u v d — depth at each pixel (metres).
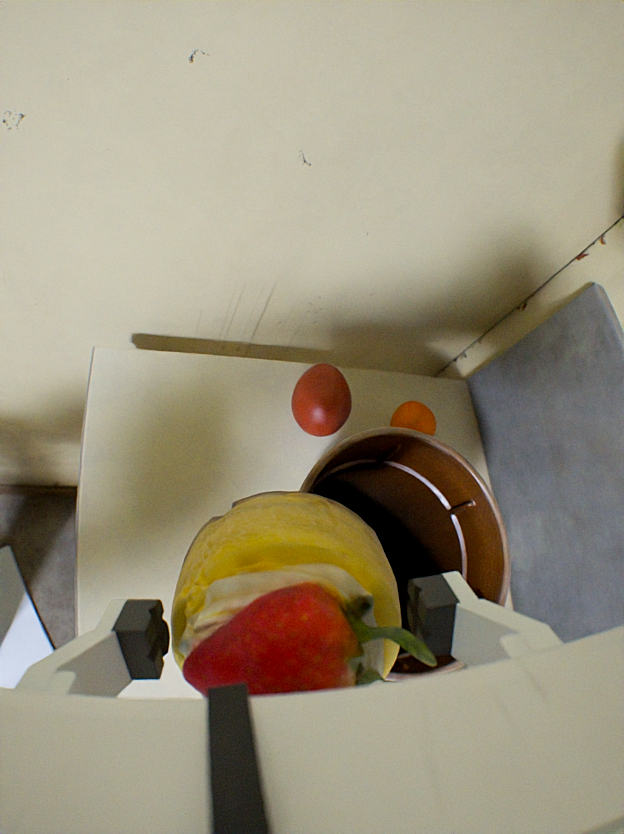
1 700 0.061
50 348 0.470
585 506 0.380
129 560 0.338
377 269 0.419
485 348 0.551
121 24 0.178
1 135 0.222
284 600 0.101
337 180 0.313
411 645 0.103
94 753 0.054
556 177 0.313
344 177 0.311
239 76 0.224
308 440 0.443
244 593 0.110
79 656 0.087
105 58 0.195
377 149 0.288
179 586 0.129
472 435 0.529
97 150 0.255
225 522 0.136
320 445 0.446
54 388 0.559
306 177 0.308
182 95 0.230
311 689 0.092
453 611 0.106
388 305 0.478
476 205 0.345
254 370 0.451
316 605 0.101
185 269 0.388
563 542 0.401
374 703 0.066
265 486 0.408
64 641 0.947
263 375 0.453
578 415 0.395
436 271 0.428
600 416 0.371
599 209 0.346
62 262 0.349
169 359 0.420
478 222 0.364
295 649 0.093
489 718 0.060
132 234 0.336
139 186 0.292
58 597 0.984
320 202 0.333
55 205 0.290
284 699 0.069
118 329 0.459
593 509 0.371
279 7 0.185
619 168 0.298
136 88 0.219
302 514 0.133
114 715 0.062
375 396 0.496
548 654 0.072
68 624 0.968
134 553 0.341
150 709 0.065
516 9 0.185
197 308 0.446
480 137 0.279
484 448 0.524
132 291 0.404
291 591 0.104
